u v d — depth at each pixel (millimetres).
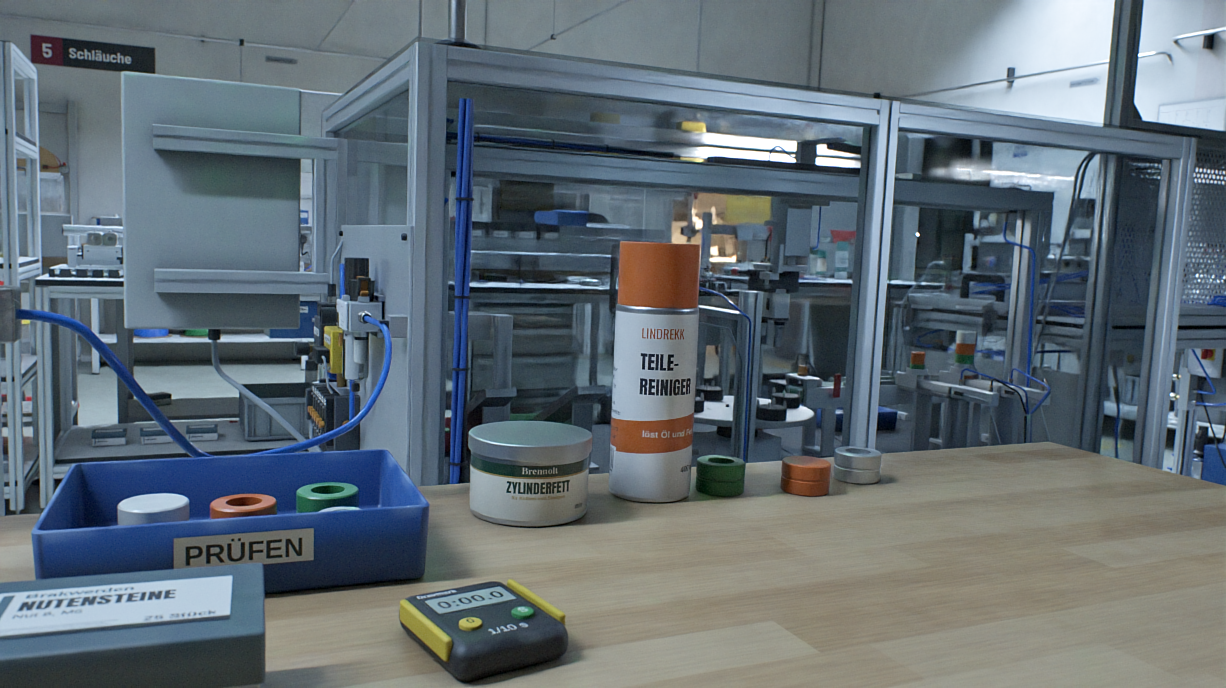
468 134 1181
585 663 447
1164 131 2236
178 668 339
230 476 637
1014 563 618
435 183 1201
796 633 492
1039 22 6889
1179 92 5933
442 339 1505
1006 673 454
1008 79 7062
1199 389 3382
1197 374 3309
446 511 684
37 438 3740
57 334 3884
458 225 1198
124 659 333
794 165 1742
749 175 1703
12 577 526
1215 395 3330
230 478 637
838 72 8981
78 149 6894
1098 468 912
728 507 724
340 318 1360
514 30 8121
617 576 565
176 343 7311
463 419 1227
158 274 1652
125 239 1661
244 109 1715
